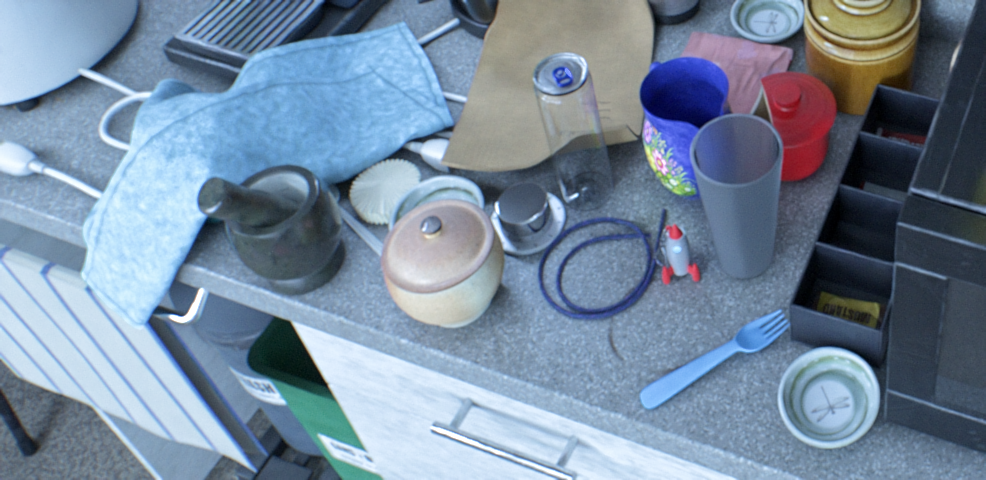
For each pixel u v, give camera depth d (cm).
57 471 186.6
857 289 104.7
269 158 106.6
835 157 117.1
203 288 107.0
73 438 190.8
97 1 119.8
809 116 110.3
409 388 112.8
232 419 127.2
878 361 98.5
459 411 108.1
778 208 112.0
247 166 104.2
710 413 95.7
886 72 117.6
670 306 103.3
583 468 111.5
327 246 100.9
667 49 128.0
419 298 94.8
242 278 103.9
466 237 96.8
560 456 105.3
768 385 97.8
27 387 197.3
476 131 115.6
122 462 188.1
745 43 127.1
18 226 143.2
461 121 116.3
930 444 94.4
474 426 113.7
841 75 117.5
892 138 117.0
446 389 109.8
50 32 115.4
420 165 114.4
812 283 104.1
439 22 130.0
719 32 130.4
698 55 126.8
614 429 97.0
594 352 99.6
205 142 101.8
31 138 115.3
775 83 113.4
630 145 117.4
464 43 127.6
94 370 127.6
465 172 114.0
